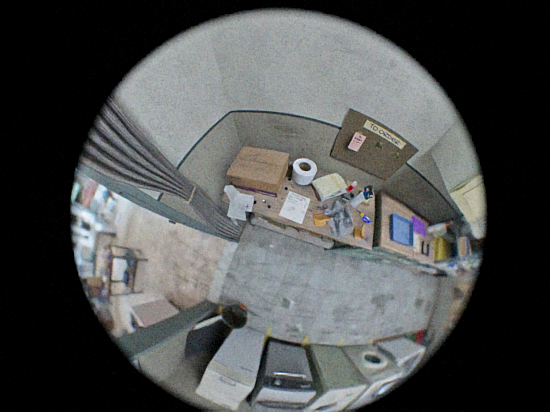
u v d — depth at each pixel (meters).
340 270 1.380
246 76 0.330
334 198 0.757
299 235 1.324
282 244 1.508
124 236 1.498
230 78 0.339
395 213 0.655
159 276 1.303
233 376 0.356
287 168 0.806
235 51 0.193
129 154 0.159
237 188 0.788
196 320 0.774
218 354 0.527
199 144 0.480
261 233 1.555
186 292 1.265
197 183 0.581
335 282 1.333
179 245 1.492
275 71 0.294
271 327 1.154
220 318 1.095
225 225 1.009
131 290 0.904
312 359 0.747
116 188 0.159
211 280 1.350
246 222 1.608
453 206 0.324
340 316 1.166
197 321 0.791
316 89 0.337
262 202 0.751
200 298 1.254
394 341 0.730
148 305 0.738
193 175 0.530
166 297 1.196
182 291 1.264
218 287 1.323
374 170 0.603
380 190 0.741
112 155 0.104
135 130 0.136
